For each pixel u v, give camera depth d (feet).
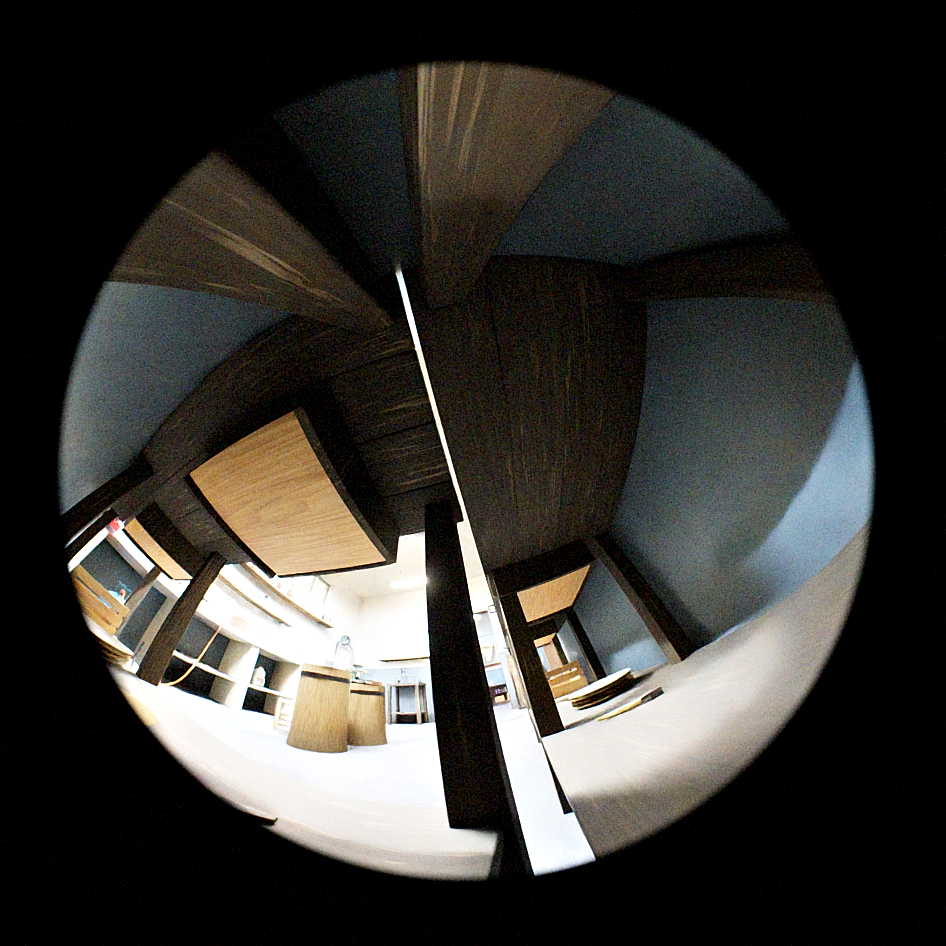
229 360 0.817
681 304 0.798
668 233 0.397
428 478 1.594
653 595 1.568
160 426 0.763
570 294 1.033
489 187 0.173
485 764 0.317
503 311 1.067
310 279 0.281
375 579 13.981
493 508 1.870
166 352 0.320
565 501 2.008
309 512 1.189
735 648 0.412
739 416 0.684
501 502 1.849
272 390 1.022
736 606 0.680
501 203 0.218
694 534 1.190
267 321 0.754
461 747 0.381
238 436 1.092
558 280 0.978
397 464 1.488
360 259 0.422
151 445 0.777
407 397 1.259
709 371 0.814
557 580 2.288
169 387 0.531
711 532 1.012
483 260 0.488
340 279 0.339
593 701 1.199
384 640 11.904
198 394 0.824
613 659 2.503
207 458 1.079
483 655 17.218
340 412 1.205
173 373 0.473
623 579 1.908
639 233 0.484
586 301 1.062
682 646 1.008
